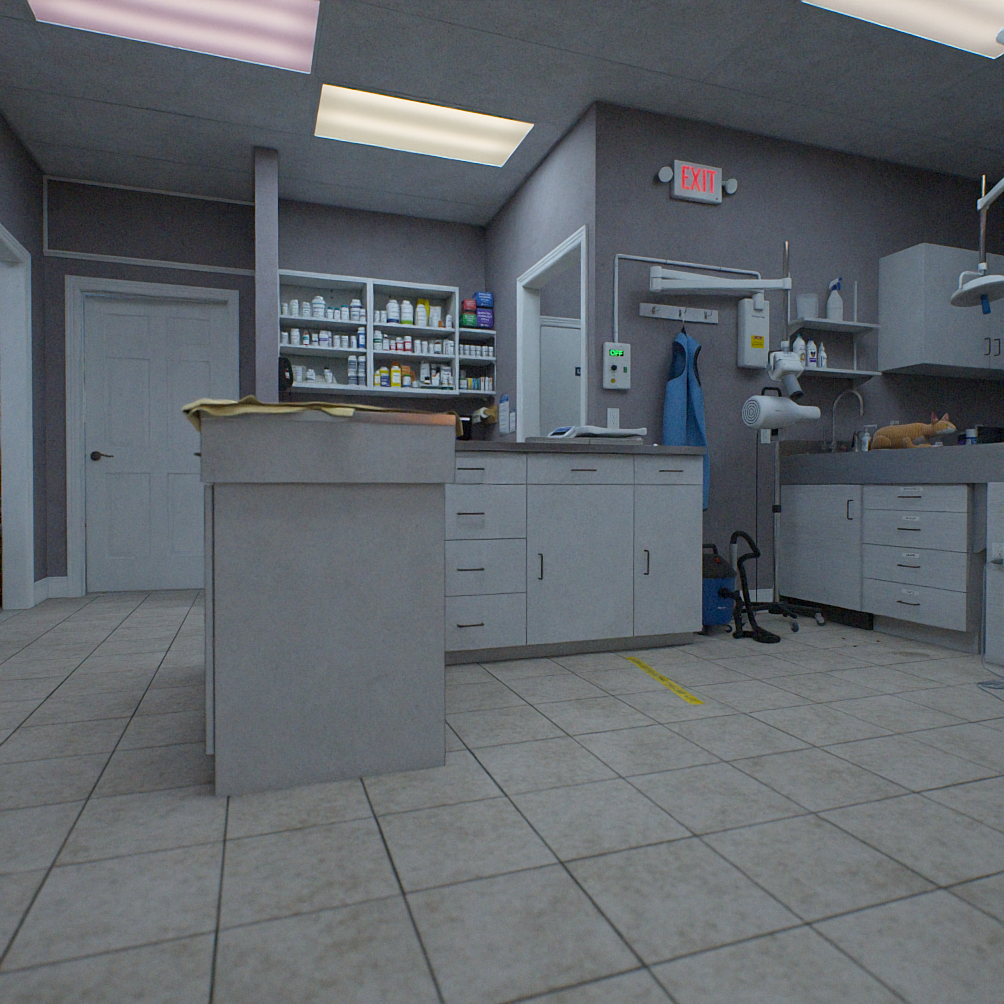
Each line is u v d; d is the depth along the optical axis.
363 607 1.741
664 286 3.617
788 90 3.553
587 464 2.984
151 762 1.839
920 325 4.043
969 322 4.151
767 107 3.712
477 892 1.249
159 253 4.756
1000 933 1.136
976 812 1.561
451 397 5.199
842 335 4.222
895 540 3.356
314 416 1.675
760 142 3.998
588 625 2.997
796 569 3.944
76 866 1.334
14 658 2.955
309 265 4.955
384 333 5.099
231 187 4.708
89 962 1.064
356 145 4.121
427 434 1.772
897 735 2.046
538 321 4.677
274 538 1.668
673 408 3.679
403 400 5.197
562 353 5.653
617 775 1.759
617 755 1.891
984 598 2.822
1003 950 1.094
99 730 2.081
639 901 1.223
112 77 3.447
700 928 1.148
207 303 4.949
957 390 4.554
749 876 1.303
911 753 1.907
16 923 1.159
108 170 4.457
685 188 3.779
